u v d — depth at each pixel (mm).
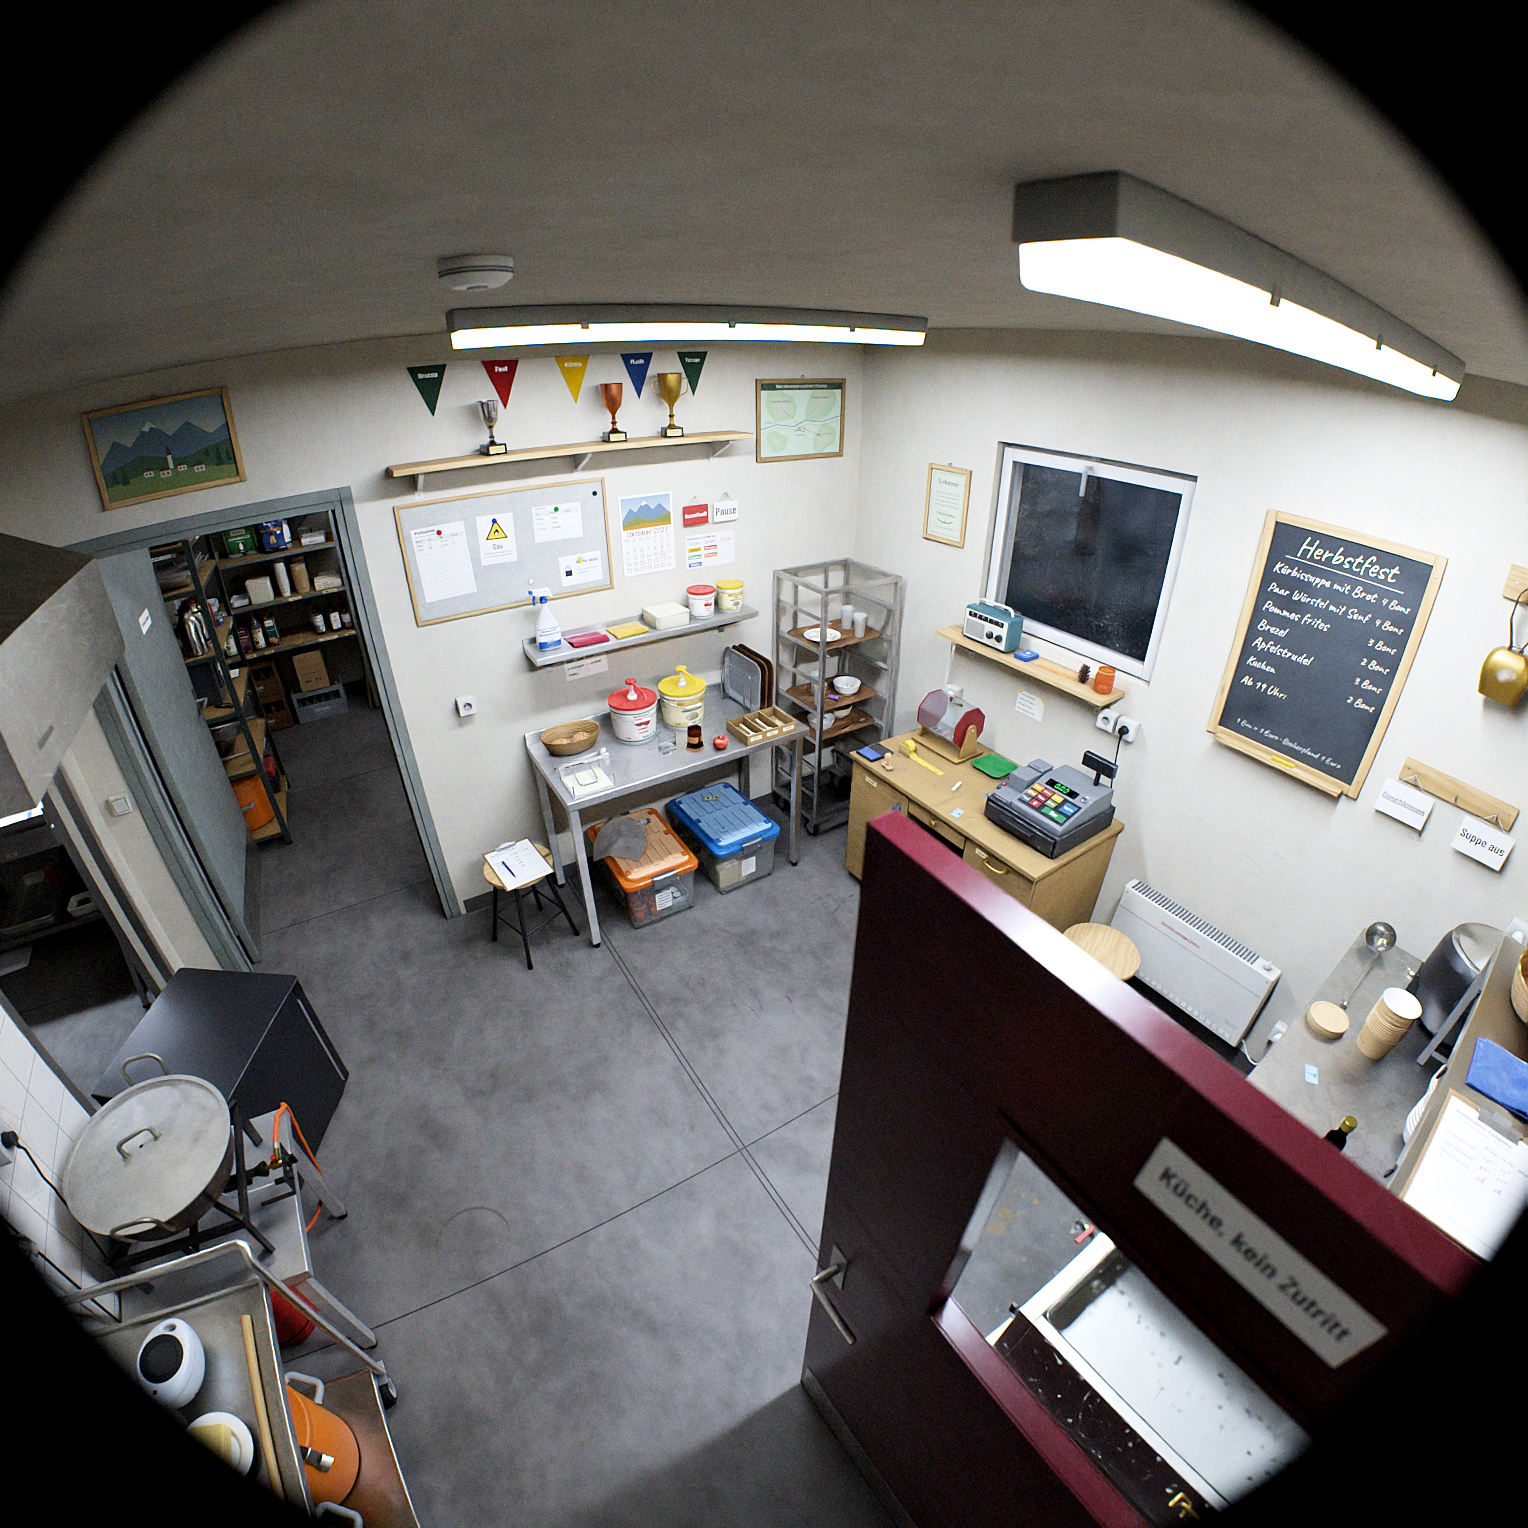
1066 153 433
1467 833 1667
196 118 271
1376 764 1904
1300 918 2232
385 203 534
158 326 983
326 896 3524
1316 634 1967
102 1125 1380
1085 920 3038
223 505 2180
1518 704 1504
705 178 554
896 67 312
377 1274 1918
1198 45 235
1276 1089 1543
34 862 3171
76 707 944
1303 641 2009
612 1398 1662
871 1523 1370
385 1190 2180
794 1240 2095
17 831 2649
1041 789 2730
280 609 5218
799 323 2034
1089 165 454
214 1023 2075
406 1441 1493
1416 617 1693
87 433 1818
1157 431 2237
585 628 3161
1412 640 1714
